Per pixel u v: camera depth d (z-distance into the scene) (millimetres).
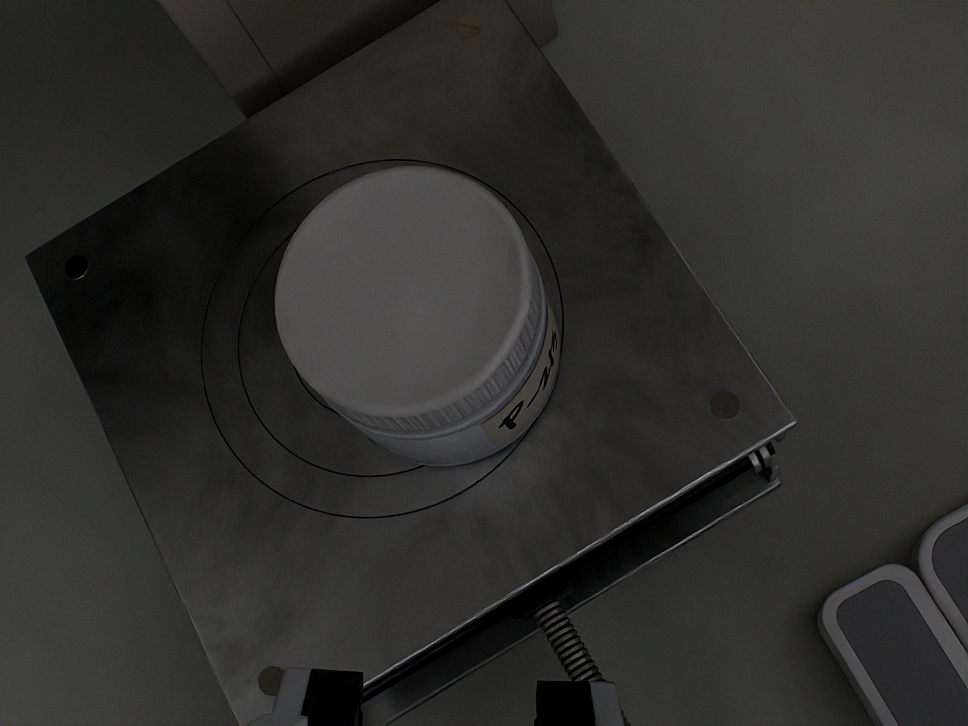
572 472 328
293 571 334
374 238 297
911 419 399
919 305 409
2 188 491
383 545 332
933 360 403
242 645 331
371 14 391
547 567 322
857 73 437
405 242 295
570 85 457
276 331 356
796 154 432
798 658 384
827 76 439
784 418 322
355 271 295
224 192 373
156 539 345
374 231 297
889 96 432
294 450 345
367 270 294
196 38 357
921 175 422
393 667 322
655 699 388
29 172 491
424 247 293
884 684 358
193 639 422
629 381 332
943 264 411
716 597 394
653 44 455
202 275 366
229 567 338
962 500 388
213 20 355
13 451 456
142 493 349
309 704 214
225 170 375
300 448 344
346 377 287
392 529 333
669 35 455
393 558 330
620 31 460
